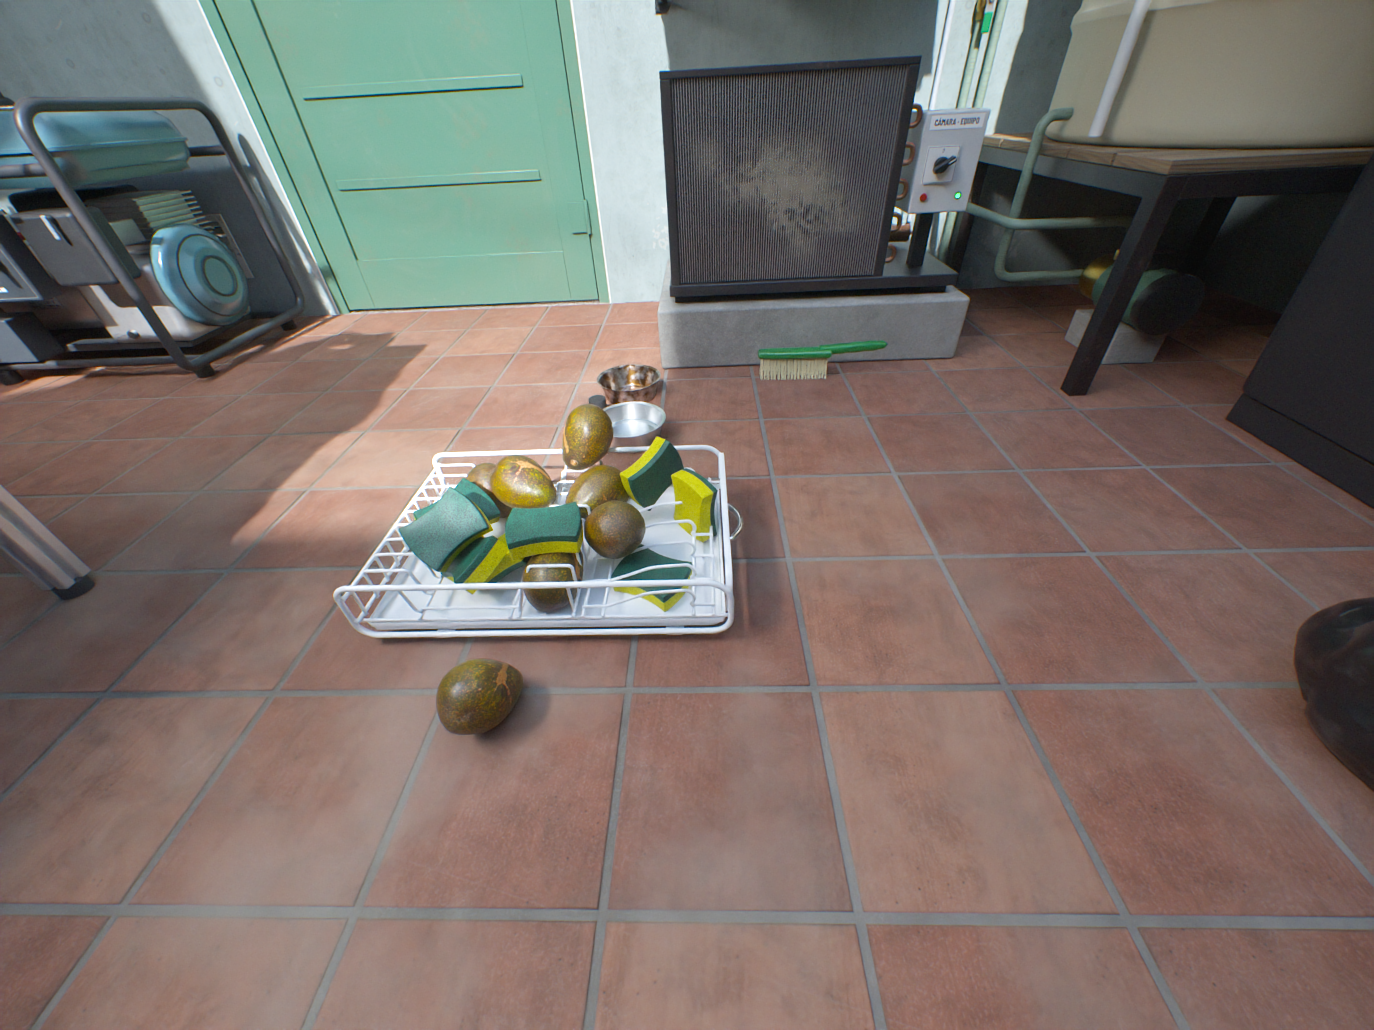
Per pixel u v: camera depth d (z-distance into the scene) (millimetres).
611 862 452
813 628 636
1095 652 591
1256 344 1223
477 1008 380
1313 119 822
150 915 437
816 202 1073
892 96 969
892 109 981
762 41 1308
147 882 454
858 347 1149
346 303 1738
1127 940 393
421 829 477
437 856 459
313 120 1438
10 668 645
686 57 1329
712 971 390
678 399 1138
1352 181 829
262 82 1380
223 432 1116
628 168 1480
